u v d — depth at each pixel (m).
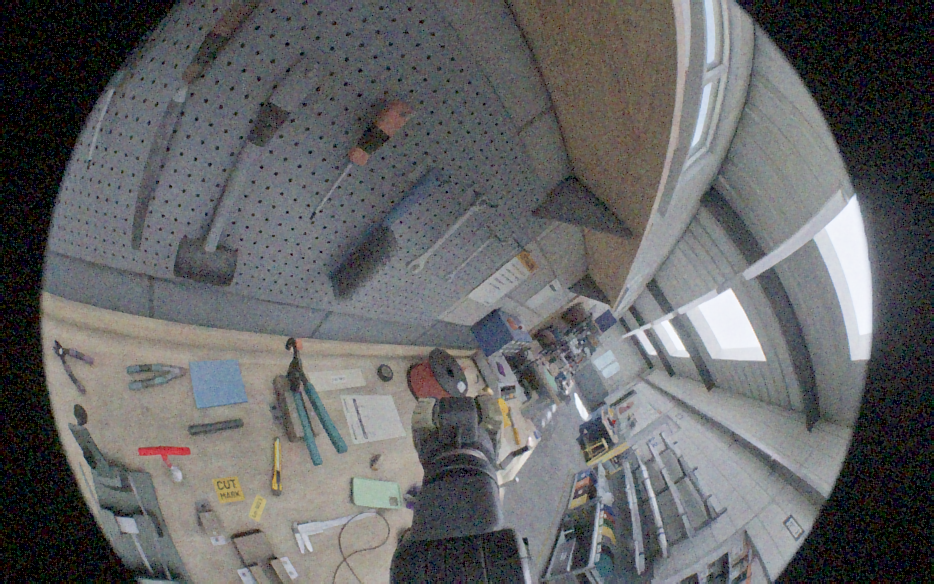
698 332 3.460
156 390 0.250
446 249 0.613
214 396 0.373
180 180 0.169
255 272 0.373
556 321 2.066
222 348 0.450
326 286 0.509
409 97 0.272
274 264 0.387
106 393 0.120
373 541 0.444
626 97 0.199
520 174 0.503
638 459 3.241
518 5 0.167
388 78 0.235
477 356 1.554
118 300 0.178
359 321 0.716
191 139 0.143
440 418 0.145
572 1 0.109
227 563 0.164
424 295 0.742
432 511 0.094
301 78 0.156
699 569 0.644
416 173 0.392
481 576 0.057
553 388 2.822
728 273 1.856
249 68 0.128
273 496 0.354
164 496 0.148
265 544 0.248
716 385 3.389
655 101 0.162
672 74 0.108
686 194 1.223
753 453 1.202
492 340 1.138
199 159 0.172
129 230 0.137
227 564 0.162
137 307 0.228
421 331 0.983
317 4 0.102
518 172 0.496
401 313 0.763
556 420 5.347
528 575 0.055
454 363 1.077
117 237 0.121
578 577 1.632
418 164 0.381
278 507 0.345
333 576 0.306
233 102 0.150
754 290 1.452
